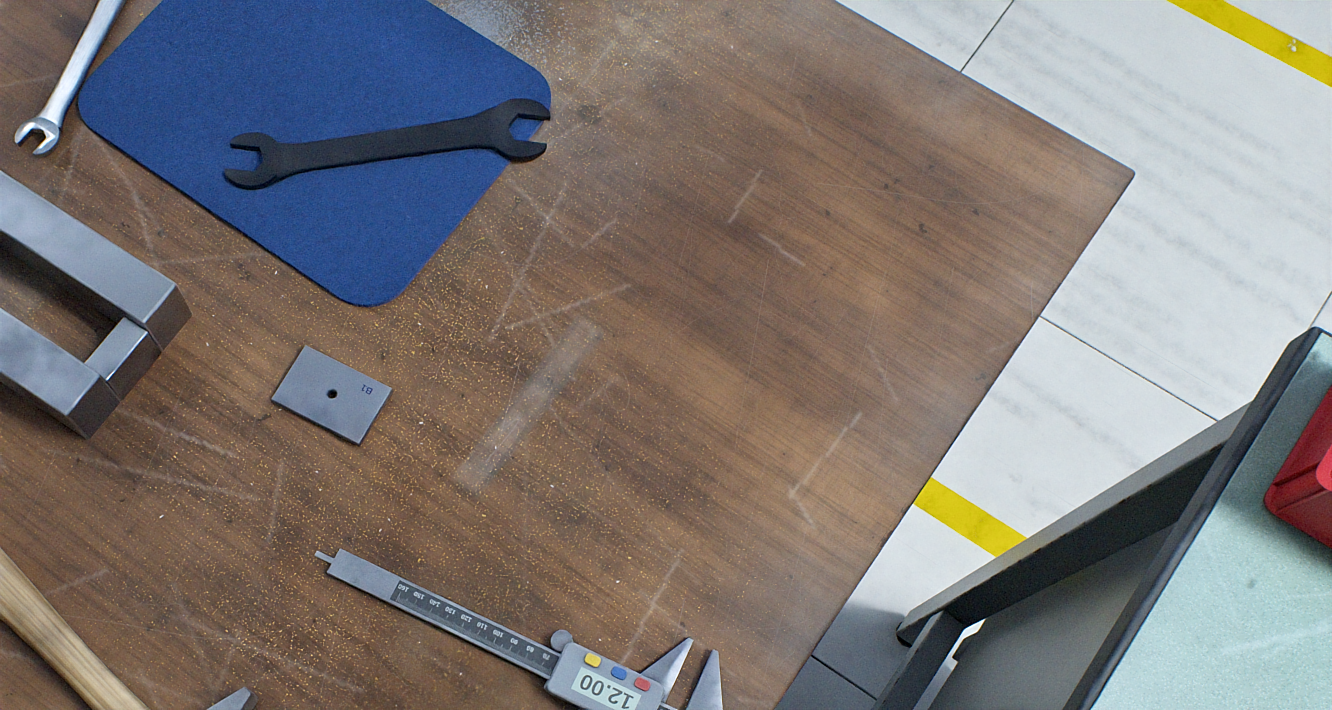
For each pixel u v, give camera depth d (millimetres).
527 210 736
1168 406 1617
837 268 726
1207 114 1741
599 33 771
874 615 1536
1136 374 1631
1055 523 1121
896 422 698
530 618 665
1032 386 1624
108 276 678
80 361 664
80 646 643
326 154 735
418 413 699
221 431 695
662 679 650
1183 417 1612
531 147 737
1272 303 1659
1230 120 1739
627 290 721
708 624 665
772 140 750
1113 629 759
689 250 729
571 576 672
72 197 737
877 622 1534
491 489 686
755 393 703
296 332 713
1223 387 1624
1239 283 1667
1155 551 978
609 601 668
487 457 691
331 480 687
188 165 739
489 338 712
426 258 722
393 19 769
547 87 755
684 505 684
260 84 755
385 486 686
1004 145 749
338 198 733
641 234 732
